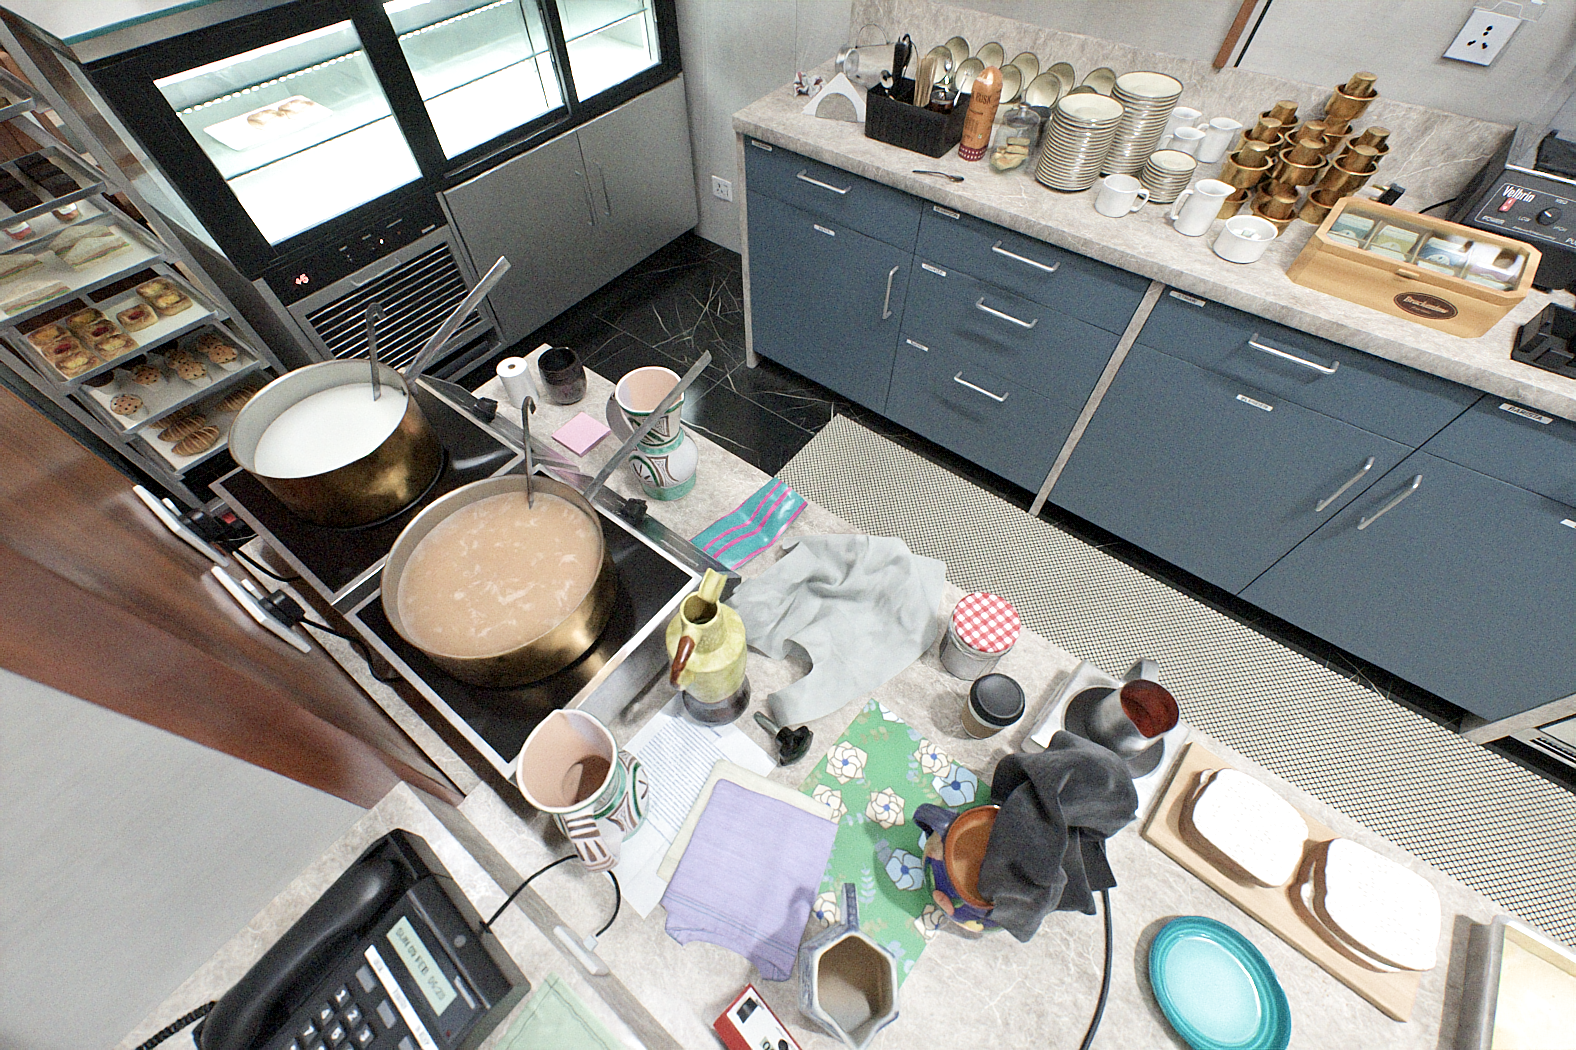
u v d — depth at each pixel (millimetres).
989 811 673
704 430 2513
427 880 588
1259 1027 677
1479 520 1435
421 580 772
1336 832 789
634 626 809
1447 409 1337
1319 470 1565
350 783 636
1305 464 1576
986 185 1670
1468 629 1606
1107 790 640
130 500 758
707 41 2522
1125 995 700
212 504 2139
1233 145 1732
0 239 1797
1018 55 1822
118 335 1802
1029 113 1609
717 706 814
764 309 2420
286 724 537
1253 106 1660
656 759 848
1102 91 1787
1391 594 1662
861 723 871
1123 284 1558
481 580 771
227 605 671
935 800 813
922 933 732
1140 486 1907
